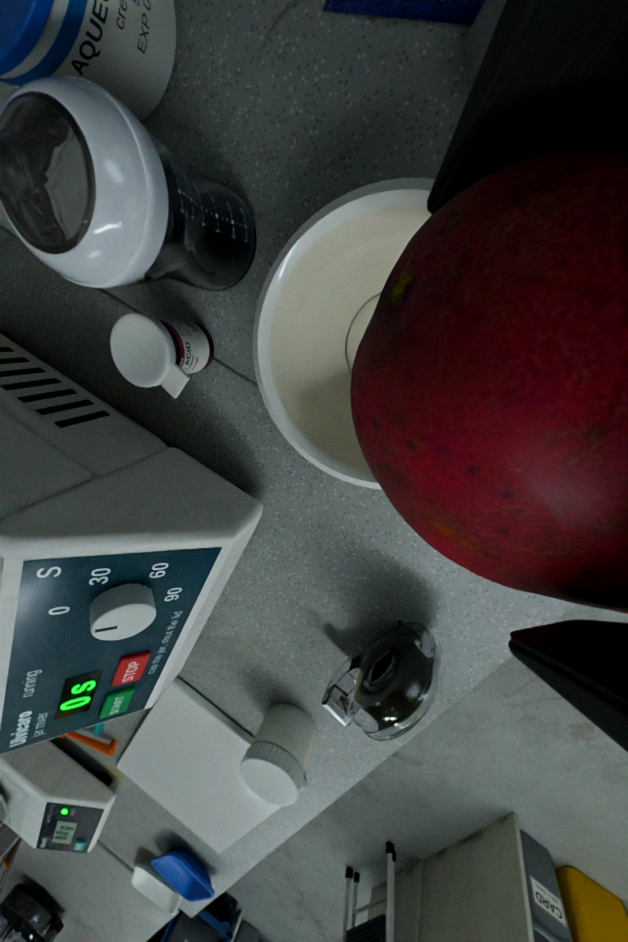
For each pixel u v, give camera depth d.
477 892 1.455
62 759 0.535
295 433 0.189
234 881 0.527
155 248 0.158
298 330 0.199
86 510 0.203
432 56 0.180
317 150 0.208
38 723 0.269
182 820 0.497
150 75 0.209
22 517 0.183
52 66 0.177
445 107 0.184
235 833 0.462
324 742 0.367
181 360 0.236
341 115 0.199
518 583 0.054
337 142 0.204
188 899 0.551
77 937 0.888
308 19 0.191
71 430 0.249
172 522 0.223
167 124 0.230
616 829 1.384
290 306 0.184
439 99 0.184
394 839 1.828
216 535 0.234
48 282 0.298
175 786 0.474
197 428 0.296
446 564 0.263
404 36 0.181
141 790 0.531
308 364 0.210
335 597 0.305
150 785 0.495
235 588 0.339
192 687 0.410
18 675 0.226
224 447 0.293
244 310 0.252
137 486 0.234
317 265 0.176
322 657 0.331
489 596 0.260
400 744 0.334
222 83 0.213
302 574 0.308
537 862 1.456
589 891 1.455
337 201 0.150
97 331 0.298
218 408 0.283
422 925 1.595
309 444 0.189
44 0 0.152
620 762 1.290
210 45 0.209
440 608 0.276
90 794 0.518
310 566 0.303
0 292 0.318
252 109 0.212
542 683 1.291
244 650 0.362
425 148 0.192
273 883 2.366
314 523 0.288
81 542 0.189
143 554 0.210
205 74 0.214
